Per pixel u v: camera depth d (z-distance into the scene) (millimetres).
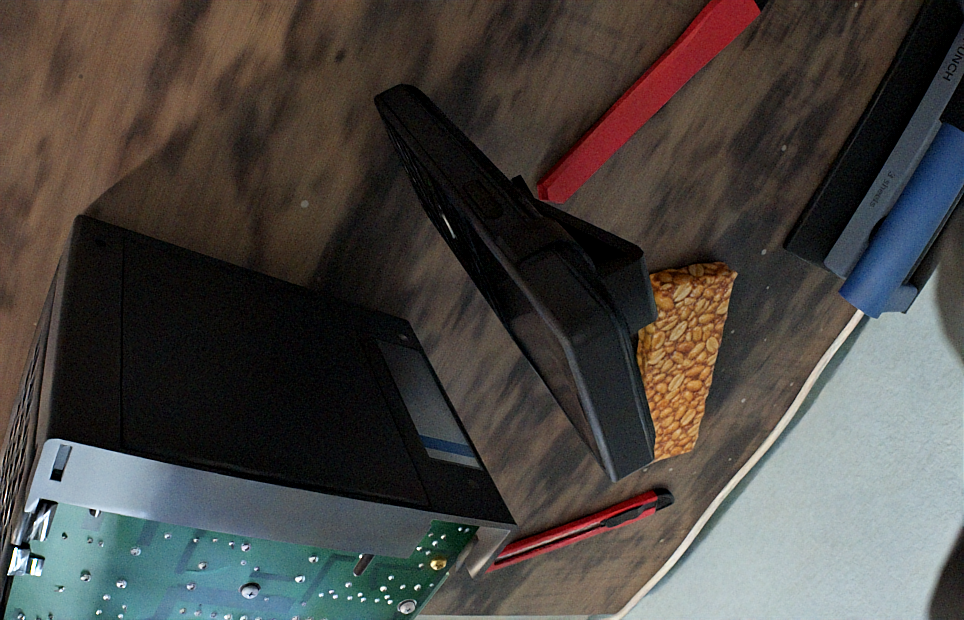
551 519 434
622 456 172
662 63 288
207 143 252
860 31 318
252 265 283
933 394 399
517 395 368
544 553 451
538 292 157
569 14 270
